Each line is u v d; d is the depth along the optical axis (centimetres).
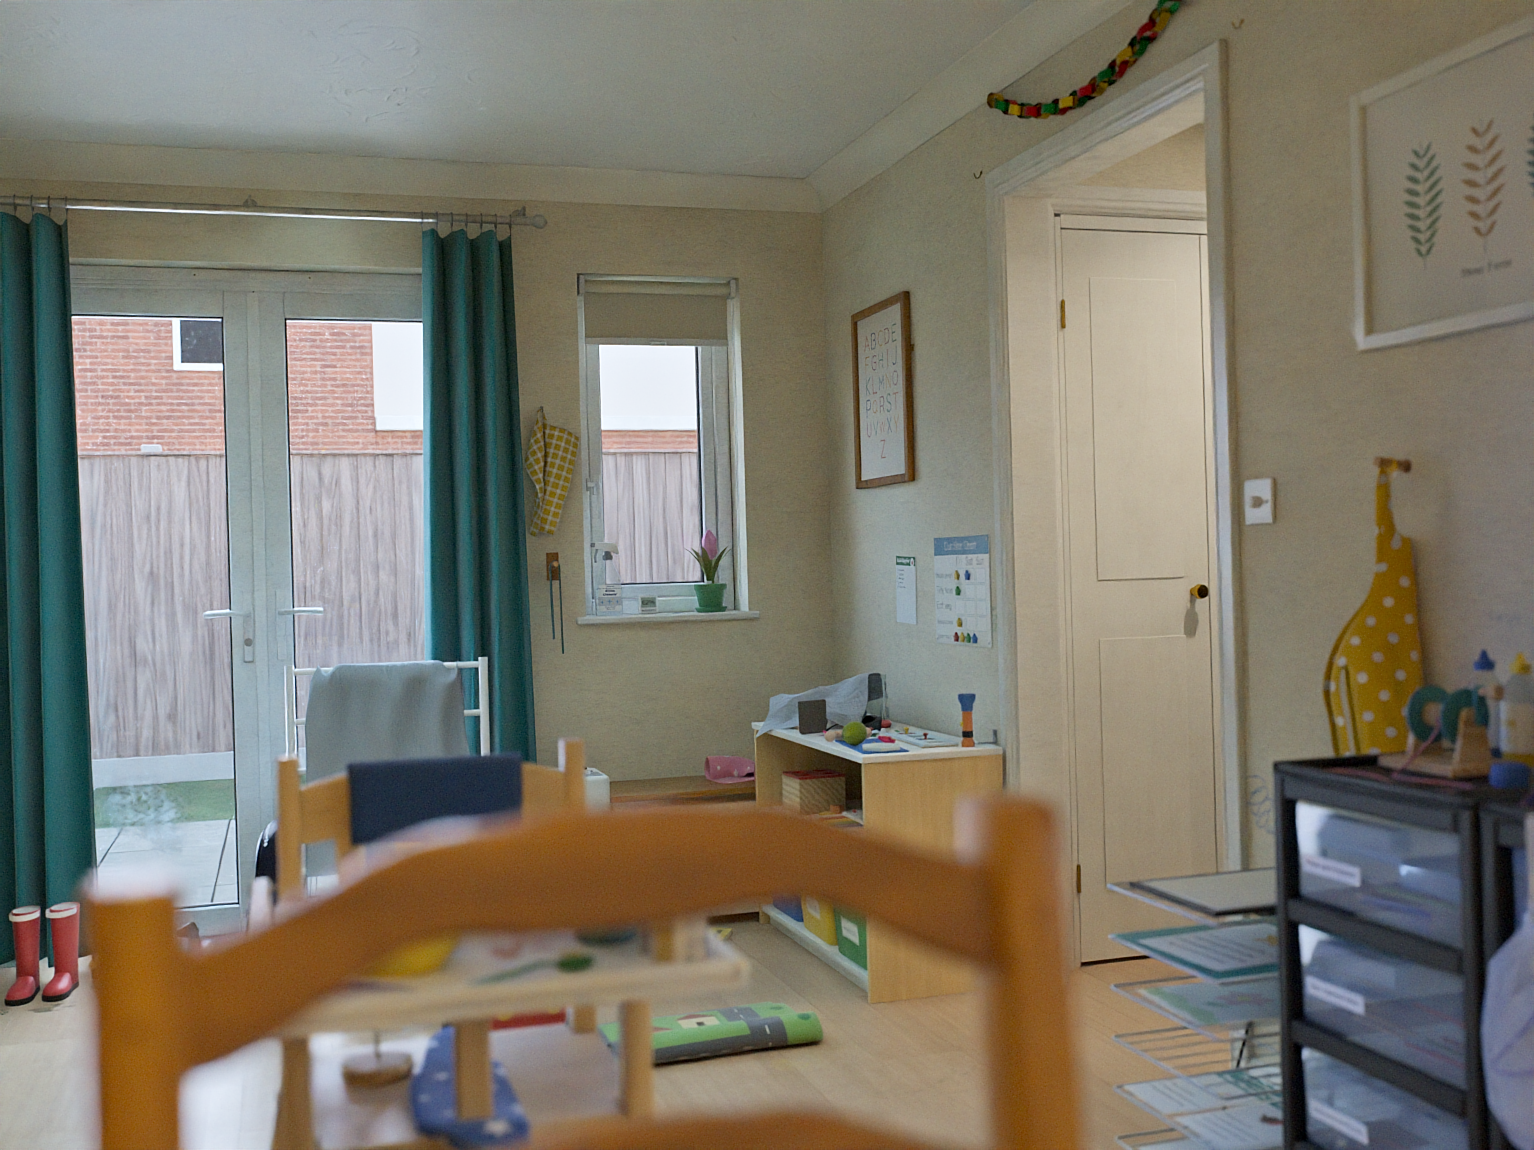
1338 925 211.6
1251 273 296.2
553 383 499.6
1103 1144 290.9
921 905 66.1
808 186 520.8
